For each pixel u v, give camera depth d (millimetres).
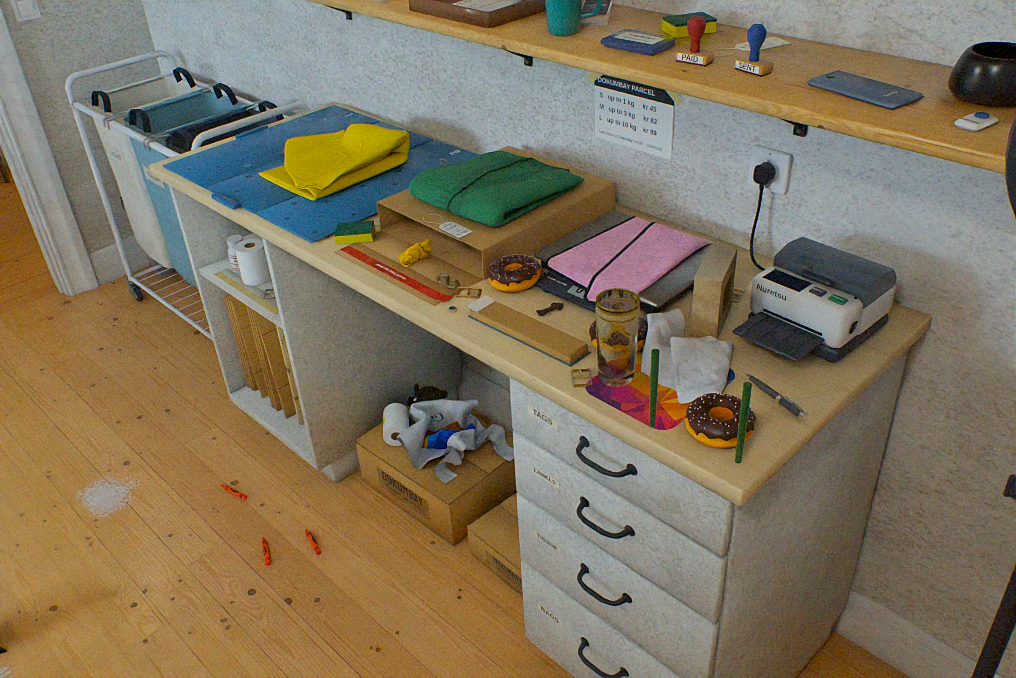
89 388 3035
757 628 1600
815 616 1857
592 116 1961
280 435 2593
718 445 1306
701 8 1651
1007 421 1566
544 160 2062
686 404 1408
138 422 2867
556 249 1766
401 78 2397
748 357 1504
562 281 1695
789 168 1657
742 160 1729
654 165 1894
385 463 2423
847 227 1628
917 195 1508
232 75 3078
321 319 2299
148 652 2133
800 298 1465
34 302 3534
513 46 1617
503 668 2046
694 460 1303
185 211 2425
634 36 1542
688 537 1400
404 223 1981
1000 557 1695
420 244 1827
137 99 3196
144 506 2546
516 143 2178
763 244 1779
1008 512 1641
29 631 2203
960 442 1651
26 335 3335
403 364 2579
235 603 2241
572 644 1816
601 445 1452
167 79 3242
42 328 3370
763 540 1444
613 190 1954
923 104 1251
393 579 2278
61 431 2849
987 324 1516
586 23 1663
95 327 3356
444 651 2092
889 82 1330
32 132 3222
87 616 2232
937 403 1650
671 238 1769
